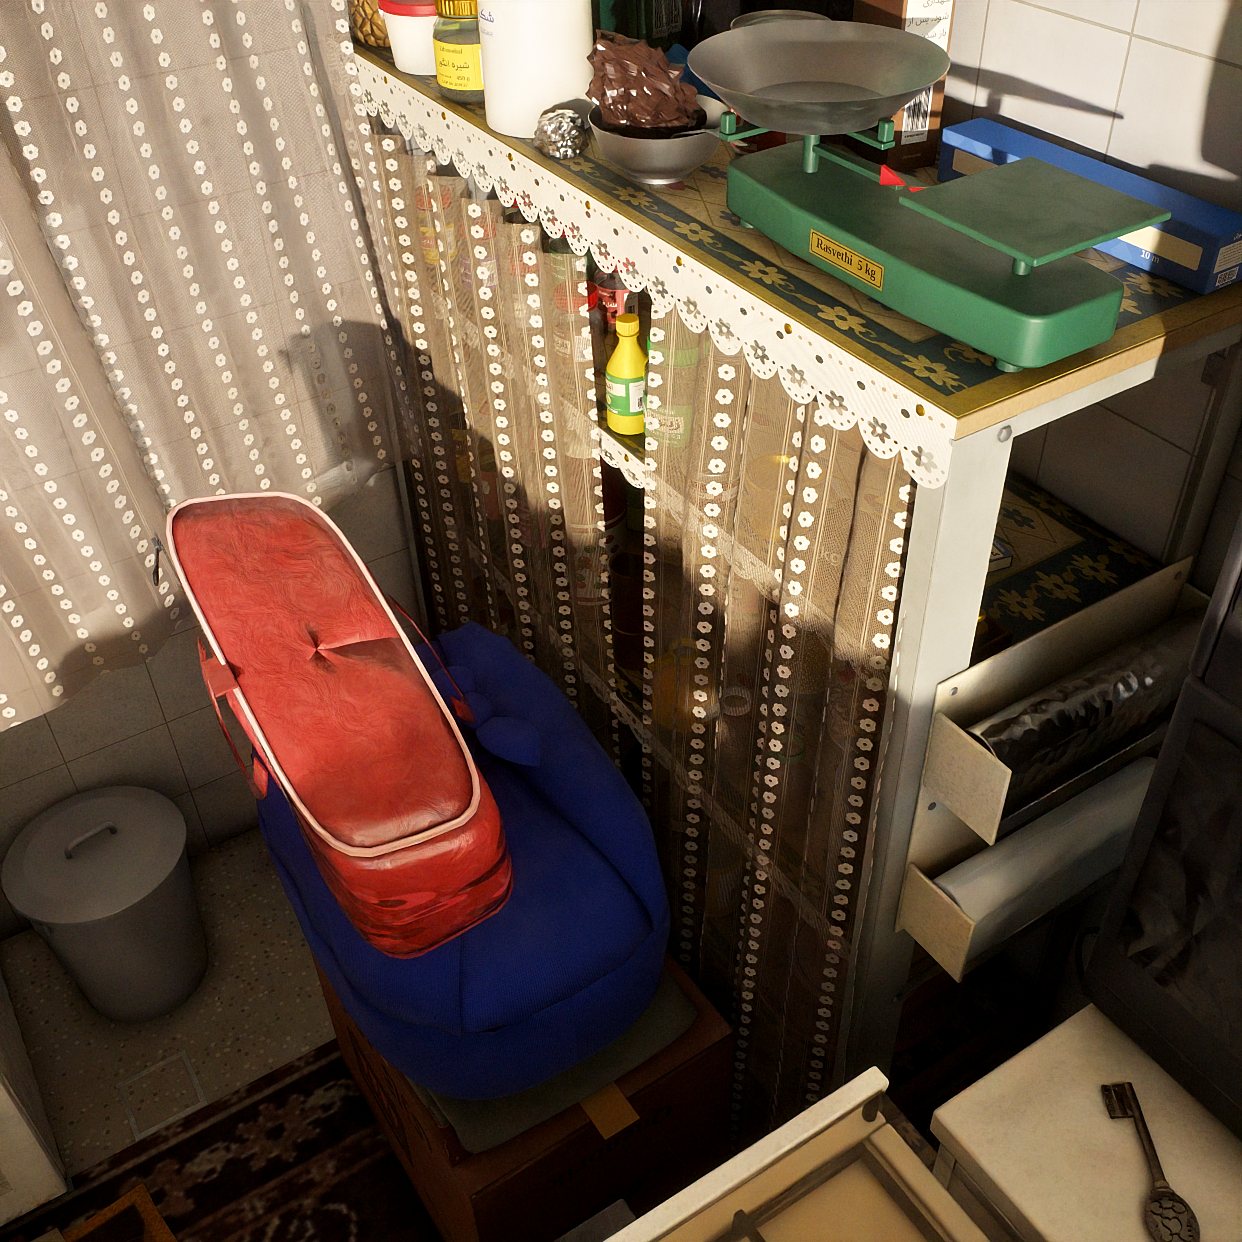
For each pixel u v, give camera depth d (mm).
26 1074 1878
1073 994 1666
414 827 1172
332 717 1209
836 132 1049
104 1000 2034
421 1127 1557
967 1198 1019
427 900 1201
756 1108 1880
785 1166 1014
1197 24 1042
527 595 1915
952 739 1104
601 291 1633
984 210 933
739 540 1318
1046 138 1209
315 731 1197
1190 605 1239
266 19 1649
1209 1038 958
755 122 1065
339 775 1178
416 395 1856
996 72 1230
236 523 1310
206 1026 2076
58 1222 1834
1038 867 1251
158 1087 1996
